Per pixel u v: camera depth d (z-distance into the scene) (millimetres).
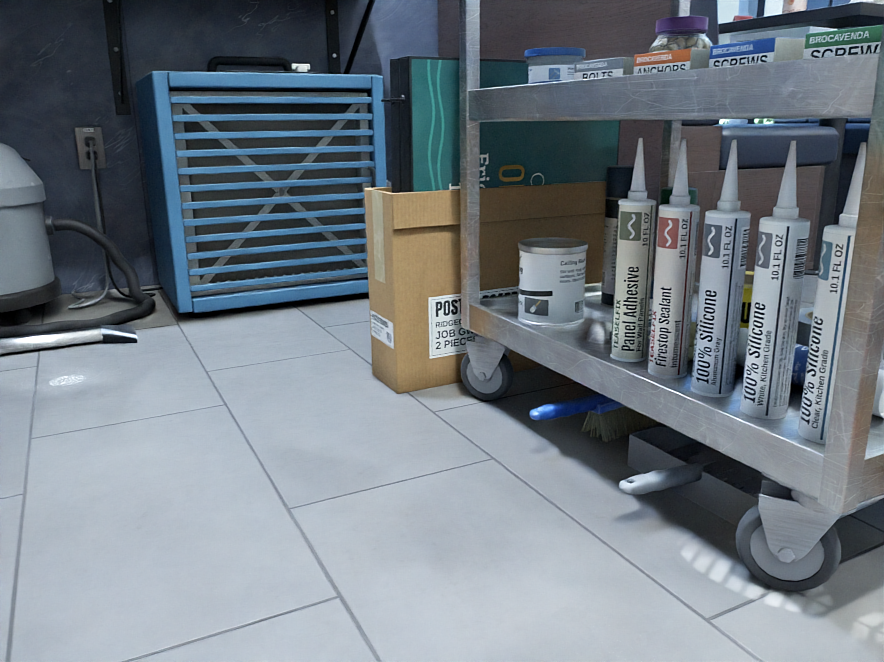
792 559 722
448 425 1176
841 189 2620
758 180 1755
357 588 764
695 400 790
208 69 1928
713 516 894
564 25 1856
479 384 1273
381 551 830
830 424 642
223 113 1791
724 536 851
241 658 664
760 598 739
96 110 2067
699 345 845
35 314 1911
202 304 1818
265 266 1871
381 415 1219
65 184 2075
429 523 887
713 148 1663
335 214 1925
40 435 1153
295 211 1905
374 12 2366
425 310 1299
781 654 660
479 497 948
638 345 969
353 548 836
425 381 1334
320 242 1925
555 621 709
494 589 760
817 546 720
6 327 1673
